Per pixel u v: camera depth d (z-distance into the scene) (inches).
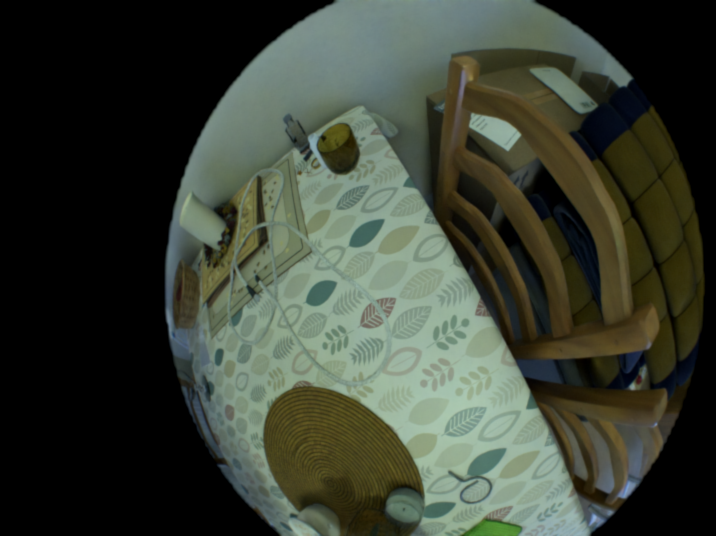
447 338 14.62
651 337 5.68
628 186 10.99
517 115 8.41
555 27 14.46
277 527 9.74
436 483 12.64
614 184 11.88
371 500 12.14
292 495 11.84
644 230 10.97
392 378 14.27
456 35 16.64
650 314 5.86
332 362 14.55
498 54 20.46
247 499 21.56
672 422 17.64
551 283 11.96
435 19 13.74
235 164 15.91
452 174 16.92
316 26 8.56
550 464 12.38
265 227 16.57
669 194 8.36
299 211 16.84
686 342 7.72
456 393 13.94
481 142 17.56
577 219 17.40
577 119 18.37
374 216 16.53
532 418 13.29
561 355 12.35
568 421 14.85
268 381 14.26
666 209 8.67
